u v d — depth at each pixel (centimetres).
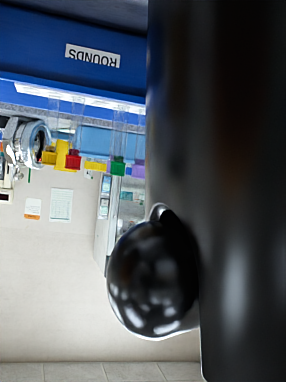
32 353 392.7
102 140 68.5
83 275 401.7
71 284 398.9
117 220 336.5
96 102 38.4
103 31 29.0
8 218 377.0
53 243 390.8
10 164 70.0
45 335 395.1
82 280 401.8
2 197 325.3
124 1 24.2
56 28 28.1
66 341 401.6
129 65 29.4
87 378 379.1
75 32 28.5
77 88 27.9
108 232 338.5
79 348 406.0
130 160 69.6
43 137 72.5
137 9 25.2
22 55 27.5
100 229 372.5
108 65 29.0
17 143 68.3
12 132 68.2
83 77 28.5
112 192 336.7
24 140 67.4
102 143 68.5
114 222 335.2
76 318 402.9
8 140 67.8
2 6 27.3
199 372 421.7
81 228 397.7
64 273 396.1
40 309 391.8
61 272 395.1
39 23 27.8
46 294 392.4
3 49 27.2
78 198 394.6
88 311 405.9
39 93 38.7
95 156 67.6
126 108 39.5
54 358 399.4
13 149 68.5
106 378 385.0
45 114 61.5
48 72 27.9
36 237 385.7
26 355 391.2
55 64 28.1
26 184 379.4
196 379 406.8
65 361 402.8
